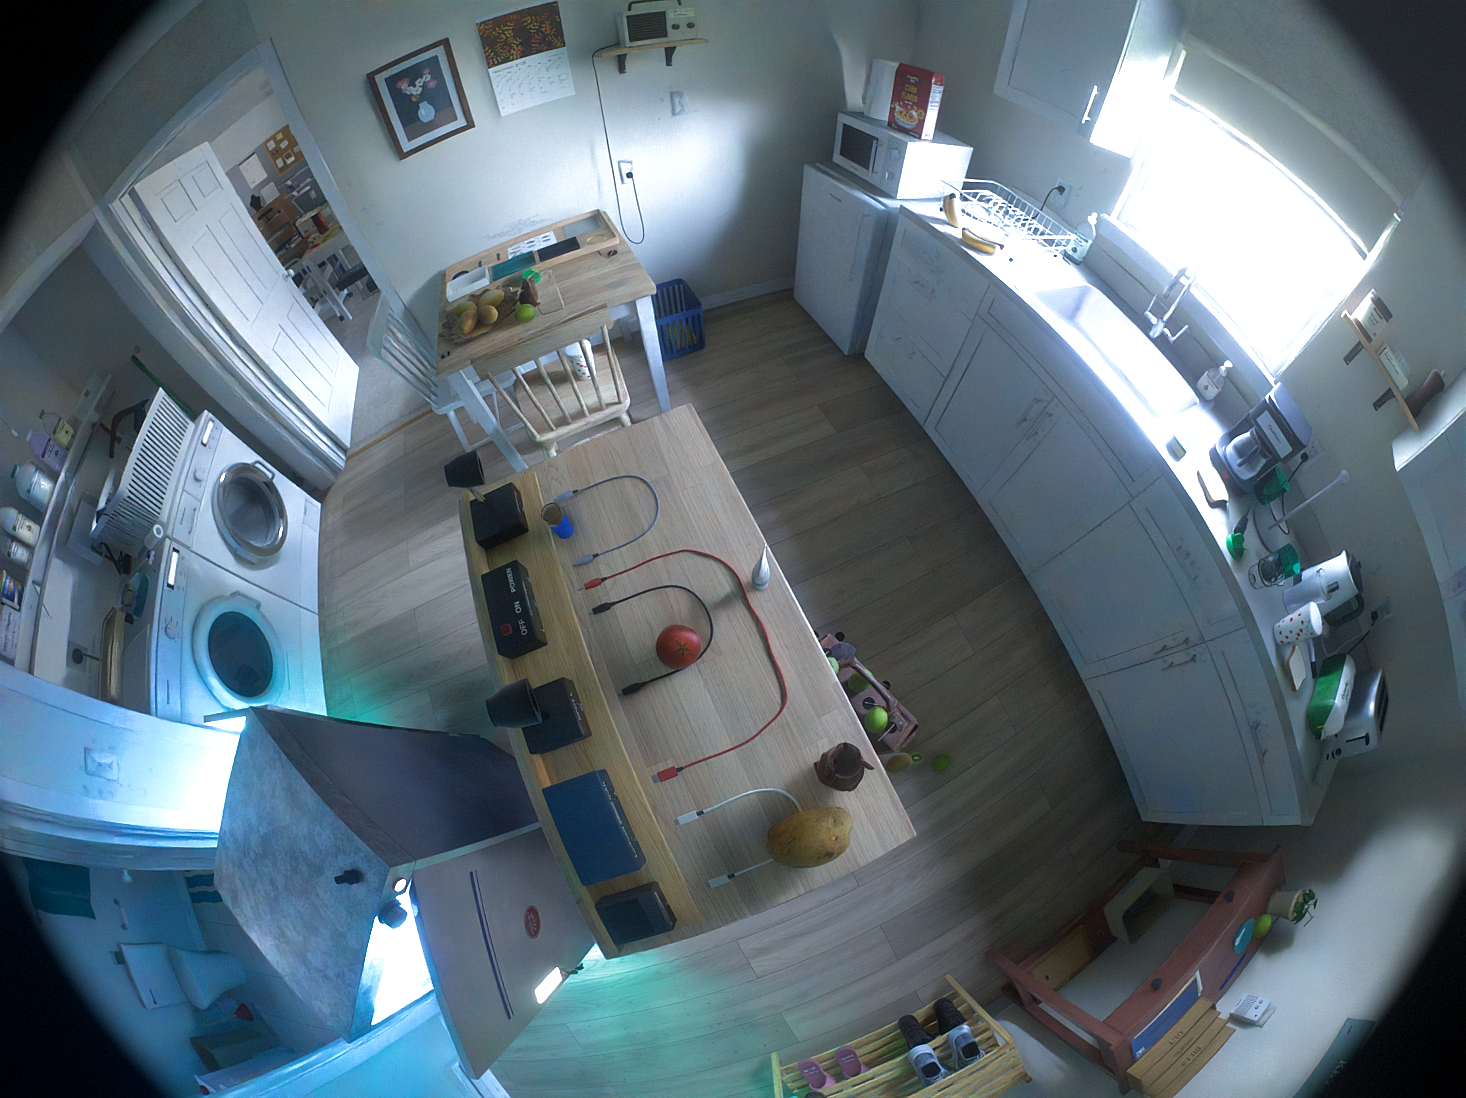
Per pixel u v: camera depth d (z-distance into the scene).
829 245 1.724
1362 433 0.389
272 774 0.450
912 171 1.243
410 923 0.629
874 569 1.664
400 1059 0.516
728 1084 0.838
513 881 0.744
